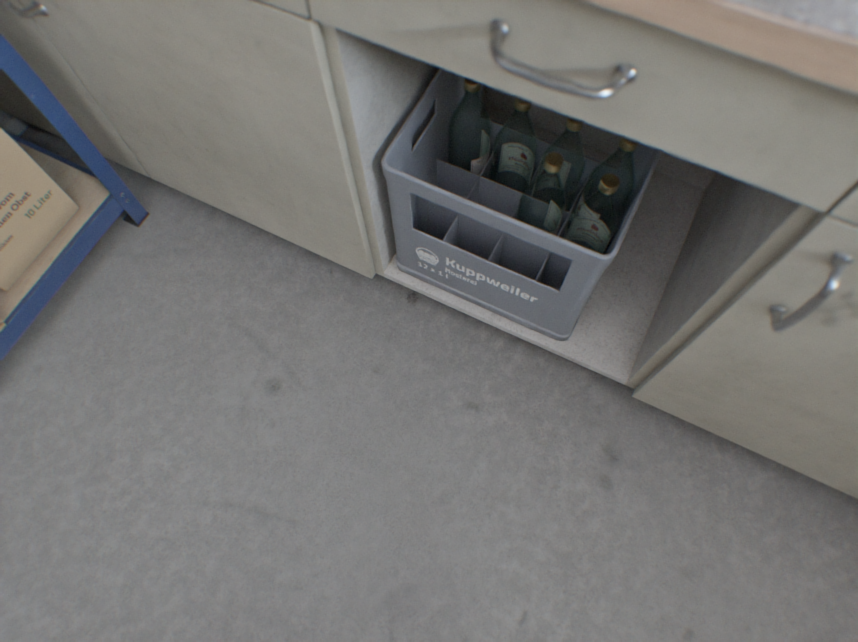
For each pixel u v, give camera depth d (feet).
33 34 3.307
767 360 2.709
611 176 3.052
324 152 2.940
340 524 3.801
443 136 3.763
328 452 3.977
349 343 4.280
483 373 4.188
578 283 3.114
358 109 2.703
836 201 1.829
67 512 3.832
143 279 4.484
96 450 3.988
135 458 3.967
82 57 3.264
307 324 4.339
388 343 4.279
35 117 4.452
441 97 3.425
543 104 2.010
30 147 4.485
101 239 4.620
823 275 2.085
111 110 3.695
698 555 3.725
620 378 3.766
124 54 3.021
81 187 4.333
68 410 4.094
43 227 4.046
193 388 4.154
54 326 4.338
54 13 3.001
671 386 3.384
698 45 1.576
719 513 3.822
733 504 3.843
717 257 2.848
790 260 2.099
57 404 4.111
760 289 2.310
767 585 3.654
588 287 3.116
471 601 3.628
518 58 1.894
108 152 4.368
